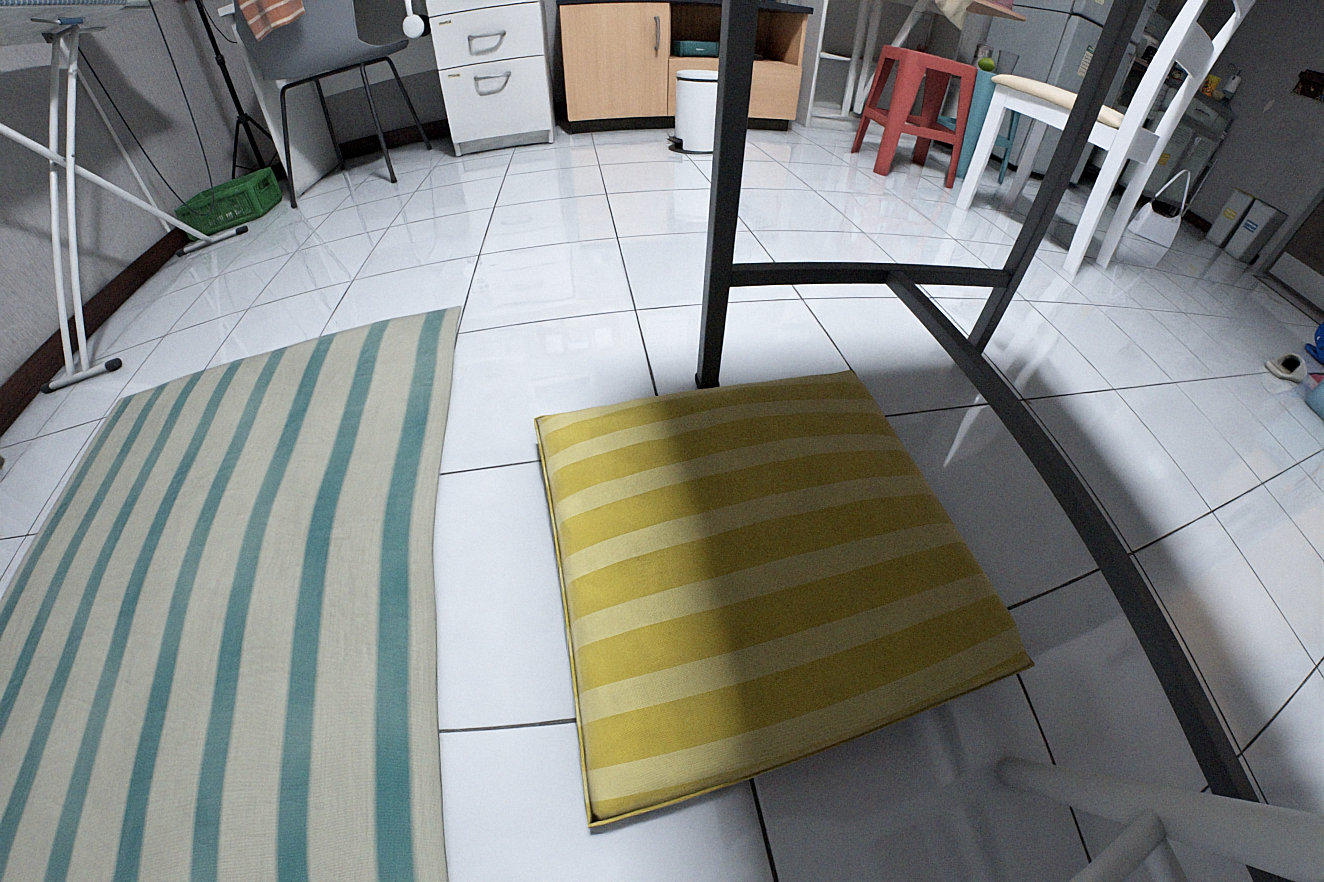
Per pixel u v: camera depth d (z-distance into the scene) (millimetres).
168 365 695
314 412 590
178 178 1116
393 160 1542
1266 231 1531
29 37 422
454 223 1016
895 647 326
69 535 419
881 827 301
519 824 304
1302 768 245
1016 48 1467
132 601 376
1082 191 1851
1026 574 448
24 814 199
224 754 295
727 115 347
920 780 323
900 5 1501
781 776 335
